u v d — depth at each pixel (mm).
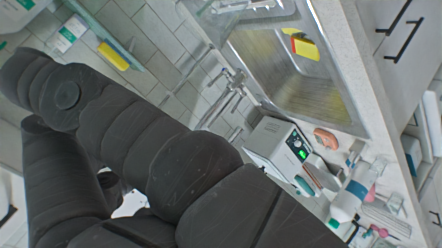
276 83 1060
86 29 737
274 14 646
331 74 680
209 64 1052
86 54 811
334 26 549
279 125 1107
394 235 1467
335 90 955
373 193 1036
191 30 979
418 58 784
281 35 984
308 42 903
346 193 932
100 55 833
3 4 621
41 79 67
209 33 934
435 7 771
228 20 800
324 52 630
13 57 72
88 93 63
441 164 1161
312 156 1215
